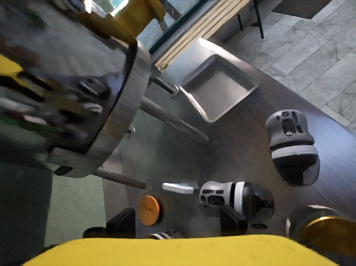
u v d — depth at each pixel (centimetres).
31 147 14.4
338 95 78.3
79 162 17.6
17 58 10.4
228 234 9.2
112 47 17.4
